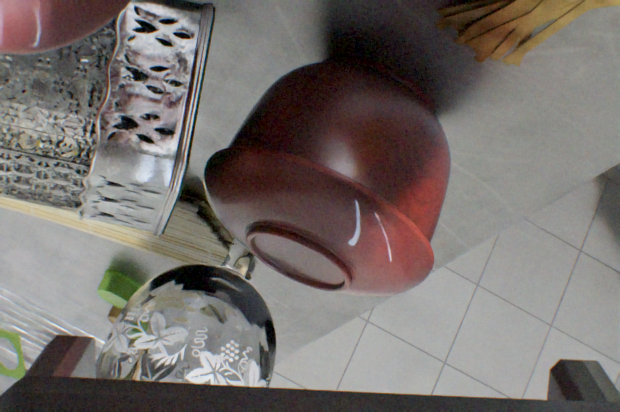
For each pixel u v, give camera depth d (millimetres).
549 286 2595
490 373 2523
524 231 2608
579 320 2595
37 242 1192
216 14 712
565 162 693
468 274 2557
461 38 625
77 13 567
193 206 931
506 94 661
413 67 676
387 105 659
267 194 647
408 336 2497
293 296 1036
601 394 255
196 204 939
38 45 570
